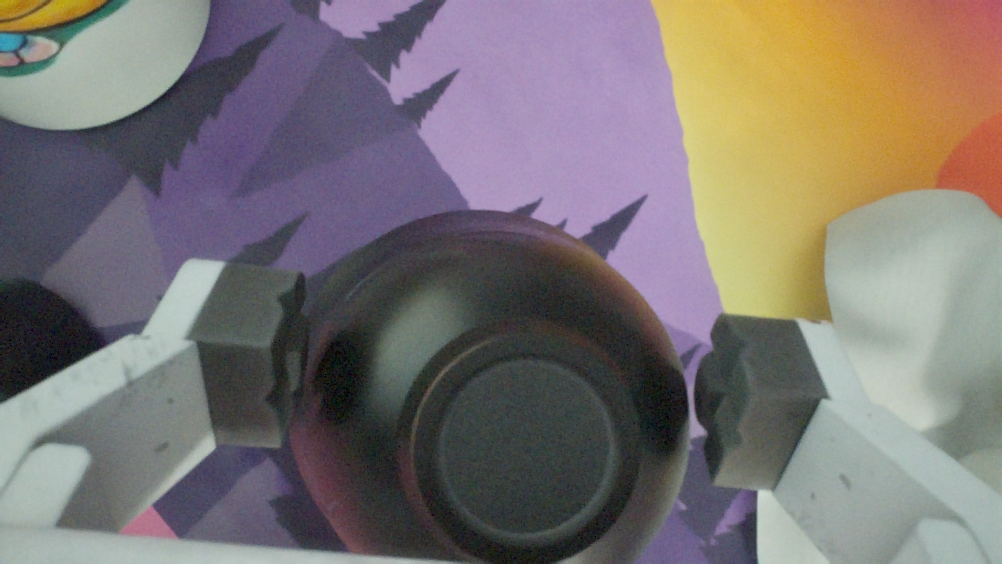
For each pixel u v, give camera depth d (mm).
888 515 84
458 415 89
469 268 99
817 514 94
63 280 239
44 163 243
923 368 242
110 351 83
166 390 85
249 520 233
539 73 264
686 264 258
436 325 94
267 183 249
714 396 104
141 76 232
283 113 253
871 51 277
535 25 266
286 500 235
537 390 90
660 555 243
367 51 259
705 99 268
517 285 96
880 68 276
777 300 259
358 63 258
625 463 90
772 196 265
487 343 89
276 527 234
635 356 97
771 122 269
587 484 90
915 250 238
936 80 278
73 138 245
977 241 240
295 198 249
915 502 81
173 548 57
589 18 269
